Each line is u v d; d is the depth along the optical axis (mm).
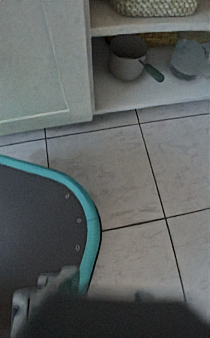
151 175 625
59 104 481
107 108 563
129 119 689
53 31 295
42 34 302
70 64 366
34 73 375
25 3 248
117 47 583
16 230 313
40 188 337
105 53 633
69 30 299
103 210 586
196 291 518
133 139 665
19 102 444
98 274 529
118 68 555
